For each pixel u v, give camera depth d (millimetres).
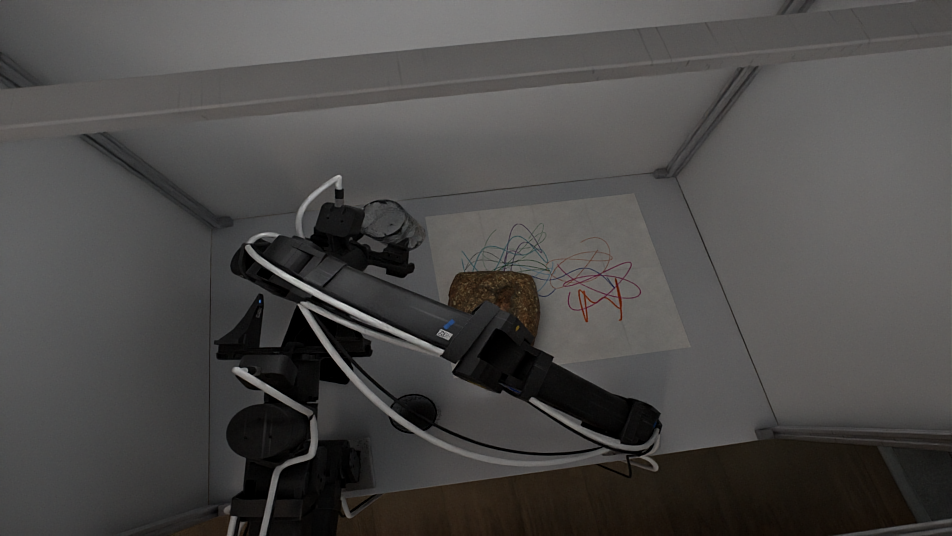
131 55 567
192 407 804
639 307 927
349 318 524
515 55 327
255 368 510
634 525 1466
